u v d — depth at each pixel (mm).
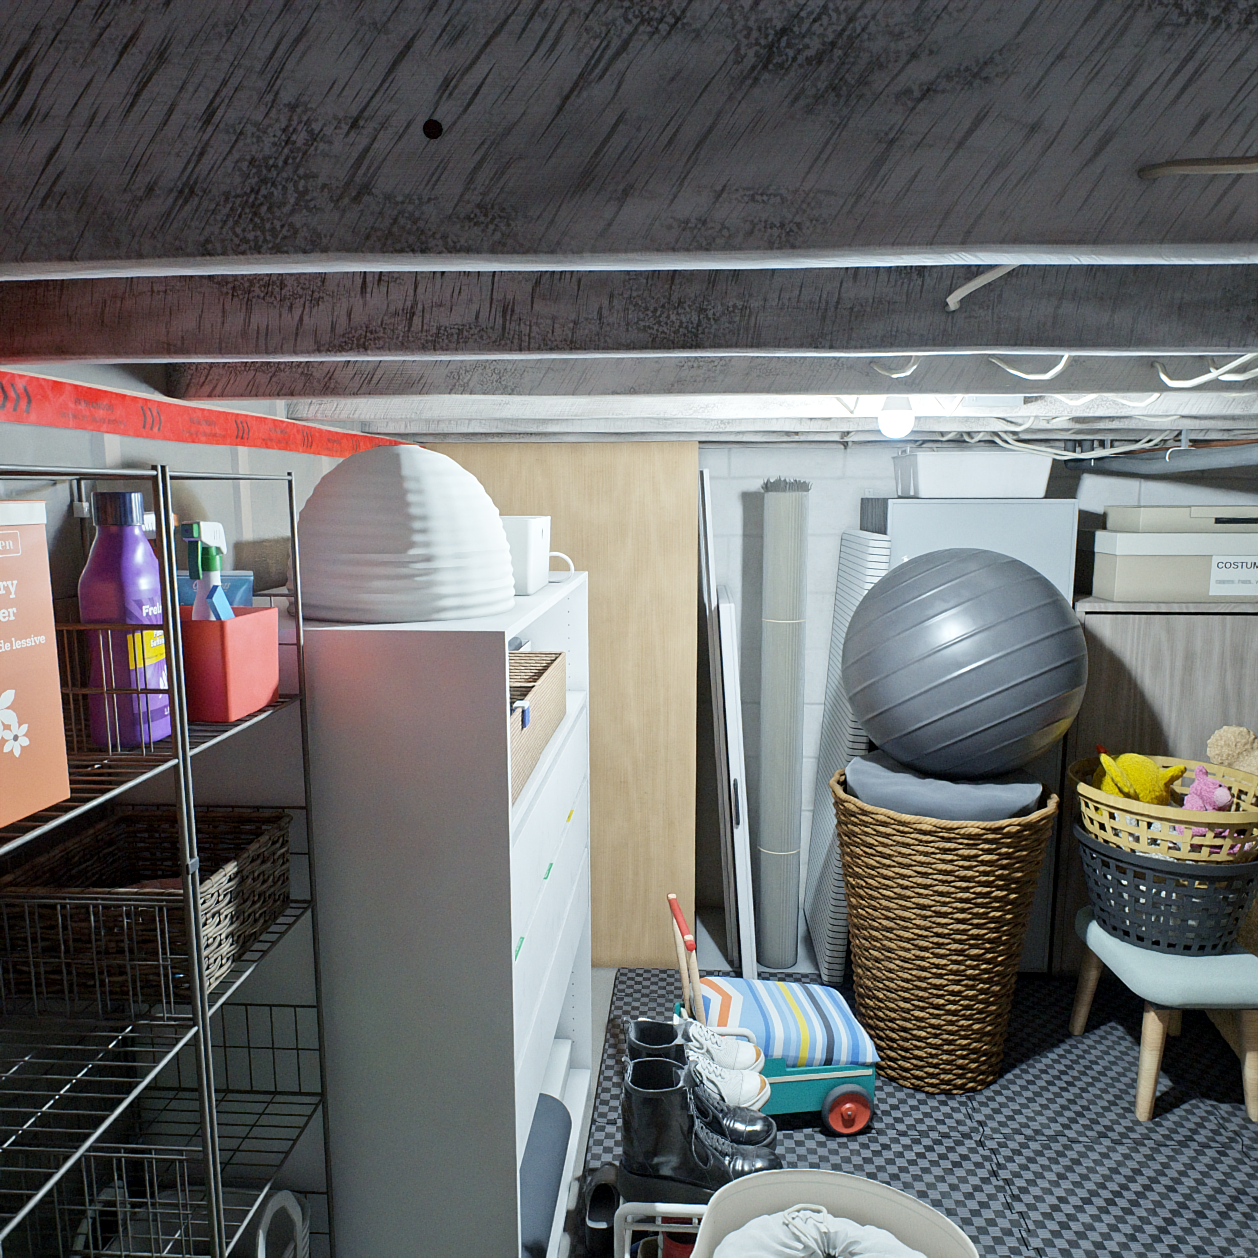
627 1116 1587
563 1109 2139
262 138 626
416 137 620
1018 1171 2202
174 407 1544
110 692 994
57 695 847
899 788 2383
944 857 2303
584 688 2337
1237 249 606
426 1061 1420
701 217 618
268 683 1231
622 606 3015
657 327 1068
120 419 1399
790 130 605
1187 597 2931
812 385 1503
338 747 1355
